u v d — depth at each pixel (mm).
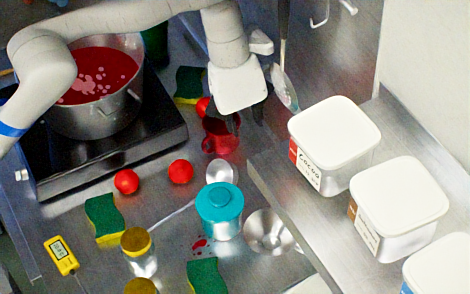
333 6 1204
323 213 1069
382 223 952
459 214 1056
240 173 1759
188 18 1973
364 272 1009
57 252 1633
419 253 921
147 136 1746
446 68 998
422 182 986
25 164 1729
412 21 1023
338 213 1068
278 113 1659
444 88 1023
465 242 929
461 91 989
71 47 1831
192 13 1921
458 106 1011
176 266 1618
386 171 1000
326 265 1019
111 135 1753
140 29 1247
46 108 1254
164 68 1978
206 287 1556
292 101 1365
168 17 1253
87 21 1233
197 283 1562
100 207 1691
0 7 2161
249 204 1705
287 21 1248
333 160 1016
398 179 991
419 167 1000
